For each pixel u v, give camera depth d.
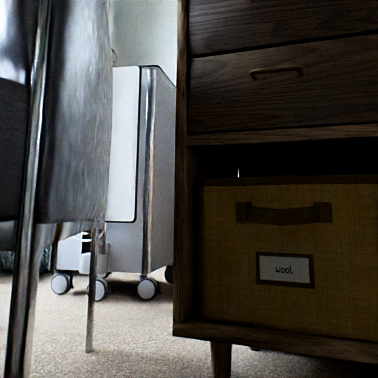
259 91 0.738
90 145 0.613
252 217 0.695
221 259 0.728
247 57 0.760
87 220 0.755
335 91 0.687
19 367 0.334
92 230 0.958
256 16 0.769
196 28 0.813
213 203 0.753
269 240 0.700
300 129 0.698
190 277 0.749
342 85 0.685
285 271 0.677
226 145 0.756
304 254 0.671
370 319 0.620
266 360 0.889
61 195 0.419
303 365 0.863
